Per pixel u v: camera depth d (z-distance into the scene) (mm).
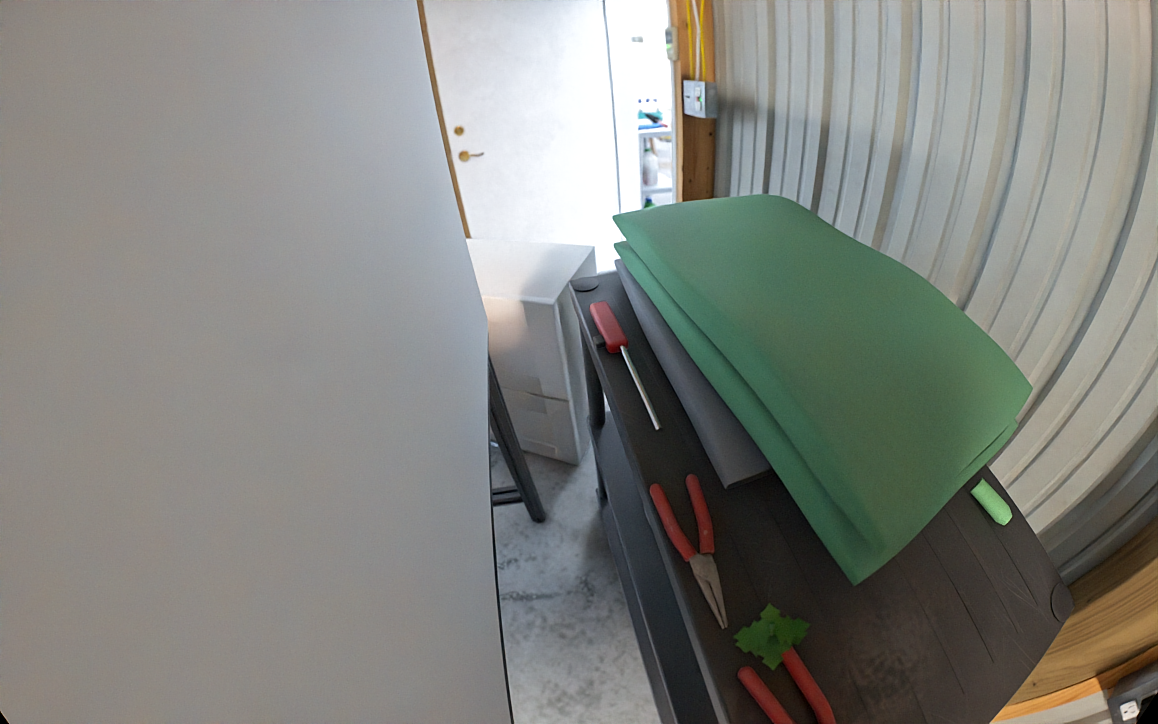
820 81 682
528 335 1099
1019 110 257
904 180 564
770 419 324
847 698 165
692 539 335
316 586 109
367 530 165
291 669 73
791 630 212
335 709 79
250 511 91
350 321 204
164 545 51
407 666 143
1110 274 159
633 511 773
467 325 565
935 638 171
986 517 240
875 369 276
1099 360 186
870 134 600
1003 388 227
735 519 343
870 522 190
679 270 454
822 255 444
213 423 86
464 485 366
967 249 441
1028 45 182
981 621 155
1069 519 202
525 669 829
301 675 75
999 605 155
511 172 2102
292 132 150
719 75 1094
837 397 265
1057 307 266
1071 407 237
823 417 255
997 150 325
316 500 132
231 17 86
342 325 193
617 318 646
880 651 188
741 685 208
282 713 56
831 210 796
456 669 194
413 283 339
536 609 993
